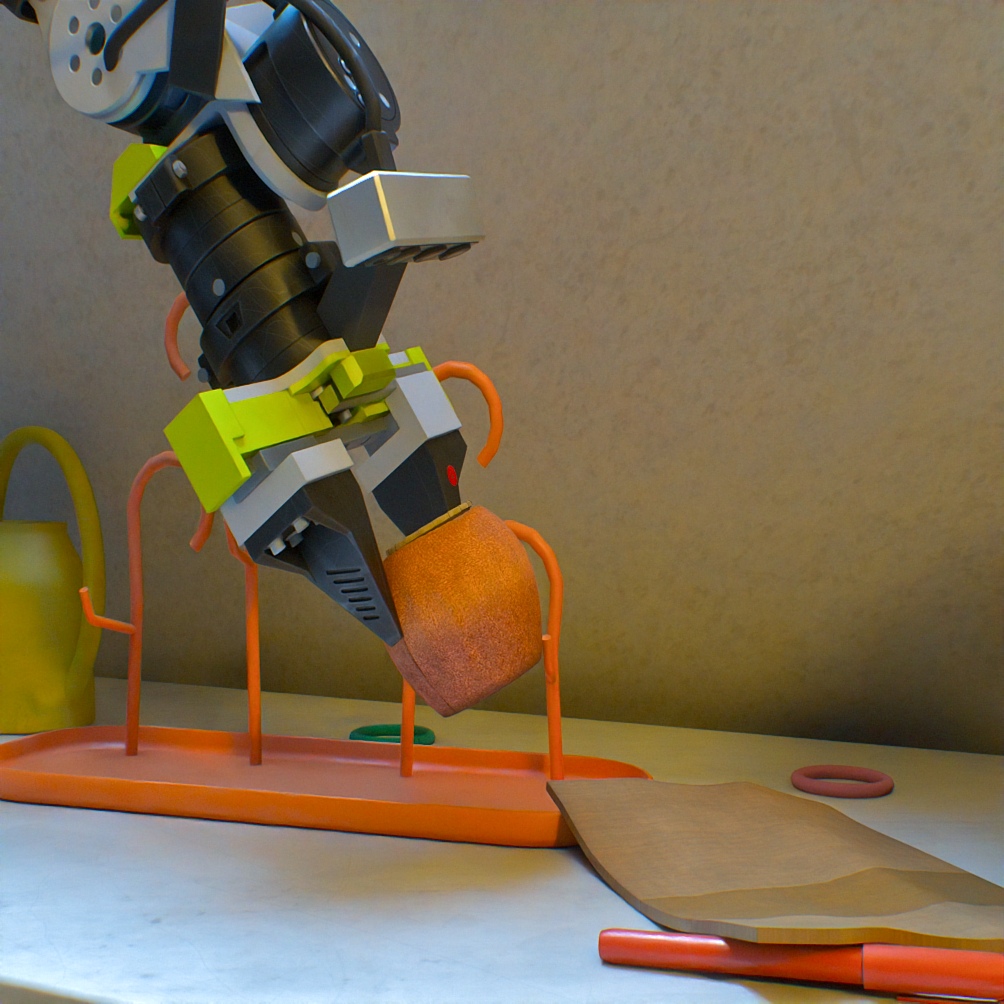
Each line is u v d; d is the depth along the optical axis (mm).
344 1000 416
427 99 760
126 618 1118
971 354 725
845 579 834
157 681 1150
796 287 741
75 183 886
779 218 723
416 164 785
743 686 913
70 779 658
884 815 663
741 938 424
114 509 1049
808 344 757
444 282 823
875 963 419
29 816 643
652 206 746
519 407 854
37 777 664
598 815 585
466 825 599
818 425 782
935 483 775
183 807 640
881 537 808
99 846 590
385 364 583
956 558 797
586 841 564
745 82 689
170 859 571
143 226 582
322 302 569
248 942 468
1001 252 689
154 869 556
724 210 731
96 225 899
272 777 716
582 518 884
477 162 770
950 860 582
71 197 893
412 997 419
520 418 858
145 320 929
